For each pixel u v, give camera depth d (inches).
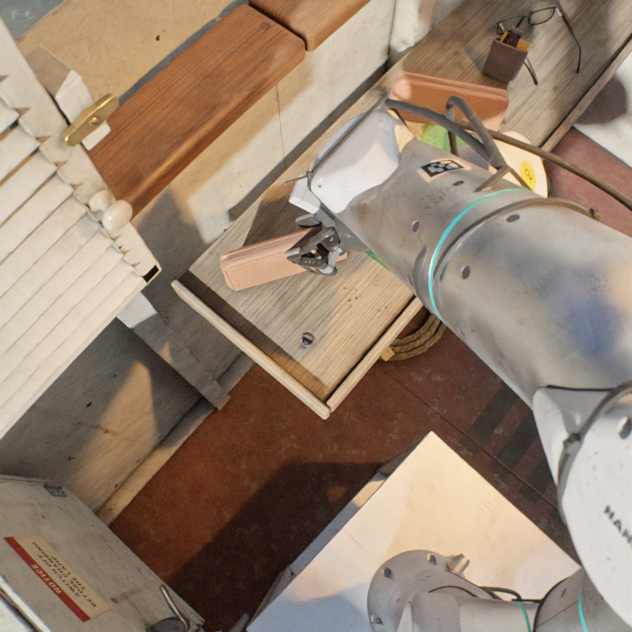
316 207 28.91
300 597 34.66
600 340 10.05
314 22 30.53
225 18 30.65
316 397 34.32
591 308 10.38
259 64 29.65
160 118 28.64
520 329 11.36
